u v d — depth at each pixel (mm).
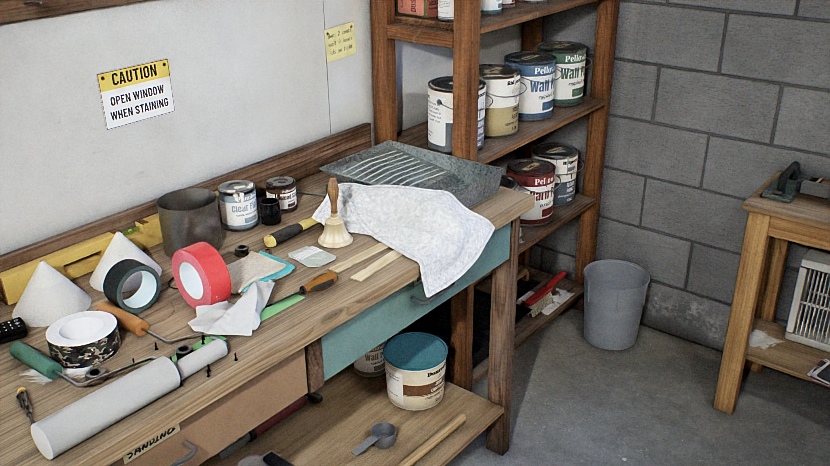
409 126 2617
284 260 1810
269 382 1552
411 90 2576
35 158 1658
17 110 1603
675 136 2813
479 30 2147
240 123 2060
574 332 3123
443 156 2245
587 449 2512
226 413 1481
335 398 2448
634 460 2465
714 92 2674
